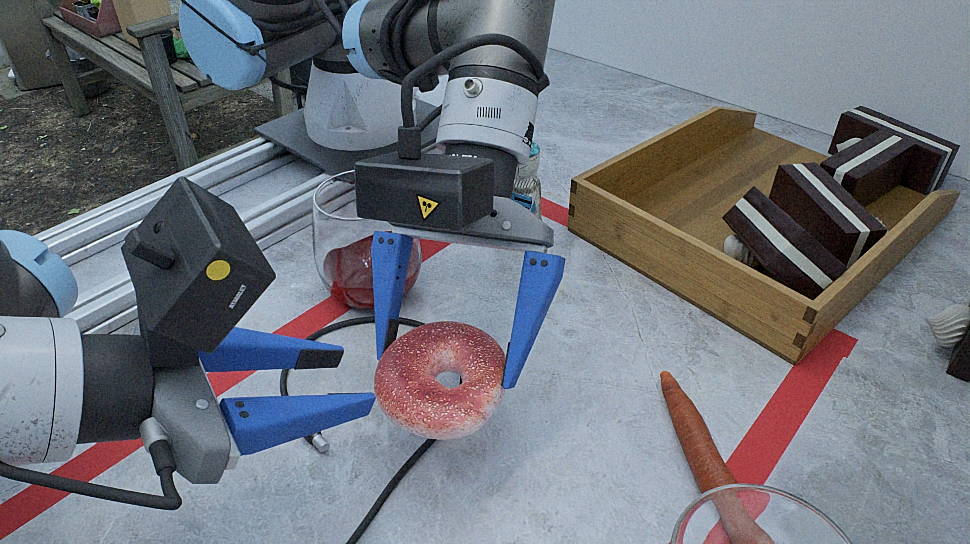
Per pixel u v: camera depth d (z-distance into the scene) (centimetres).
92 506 43.2
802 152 77.9
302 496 43.9
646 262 60.2
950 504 42.6
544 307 41.4
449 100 42.9
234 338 35.9
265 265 28.0
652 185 72.4
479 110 41.5
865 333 55.1
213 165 72.4
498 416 48.9
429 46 45.6
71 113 296.6
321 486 44.4
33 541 41.3
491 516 42.6
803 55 79.7
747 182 72.7
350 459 46.1
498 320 56.8
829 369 52.0
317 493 44.0
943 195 61.5
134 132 280.8
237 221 30.6
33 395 25.5
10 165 260.4
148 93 218.6
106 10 242.3
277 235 65.3
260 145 75.9
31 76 313.4
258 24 54.8
